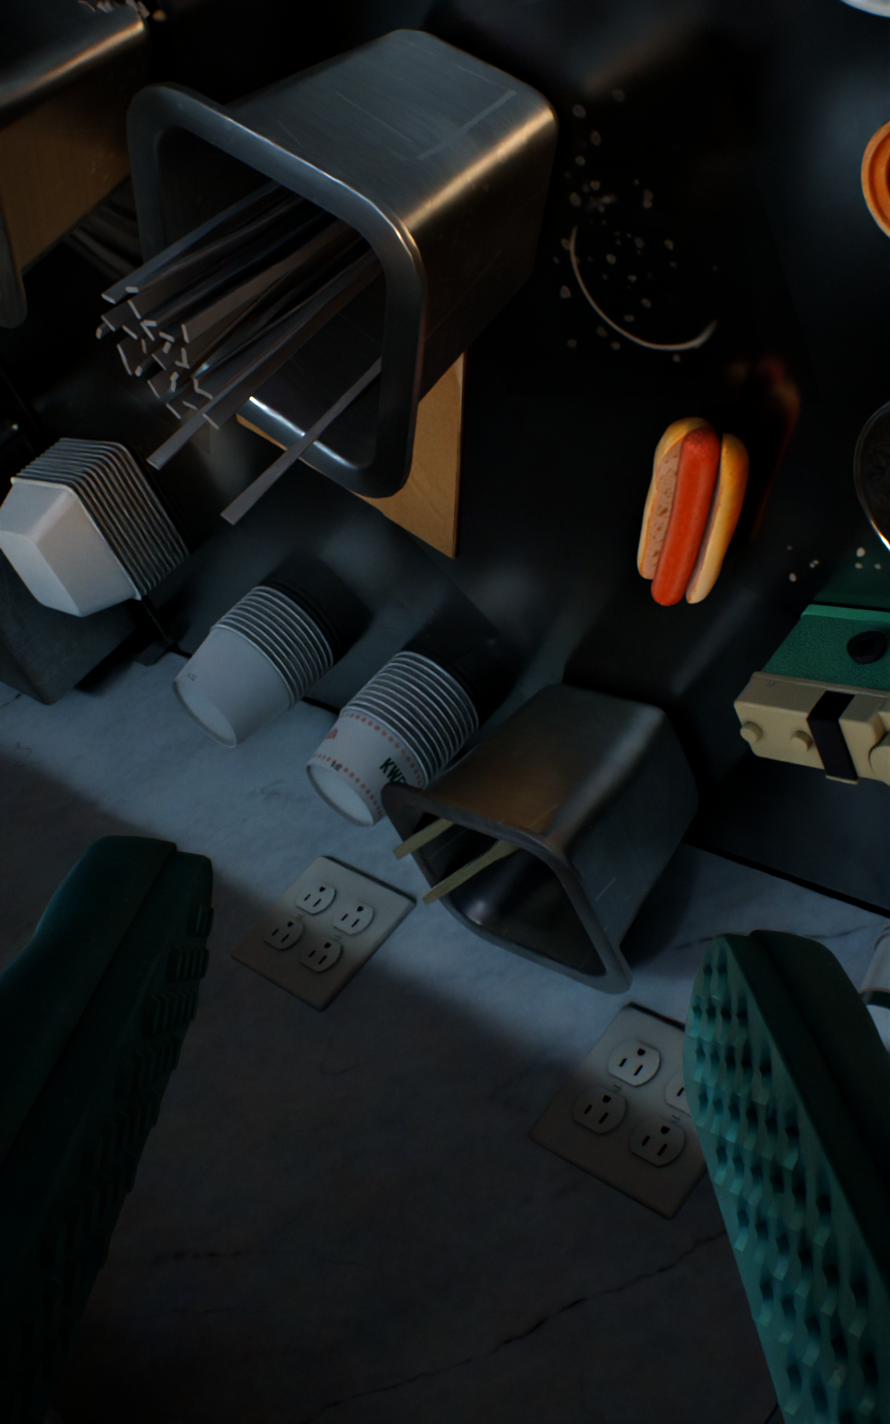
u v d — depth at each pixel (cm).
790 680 63.1
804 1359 7.5
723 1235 71.1
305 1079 90.4
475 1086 85.0
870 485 45.0
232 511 57.6
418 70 53.3
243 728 108.1
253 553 108.7
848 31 43.7
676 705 82.6
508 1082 84.3
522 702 95.9
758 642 72.6
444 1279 75.3
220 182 55.3
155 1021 8.8
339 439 59.3
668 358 61.8
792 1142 8.5
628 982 79.6
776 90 47.5
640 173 54.9
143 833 117.8
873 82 44.5
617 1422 65.2
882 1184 7.7
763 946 11.1
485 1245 76.0
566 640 85.9
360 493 59.6
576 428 70.1
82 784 127.1
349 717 99.2
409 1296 75.2
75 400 111.0
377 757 97.0
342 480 59.8
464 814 77.8
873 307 51.8
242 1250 81.6
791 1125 8.7
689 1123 76.7
